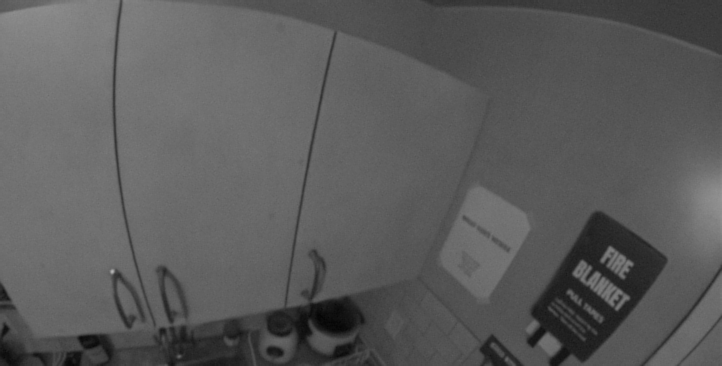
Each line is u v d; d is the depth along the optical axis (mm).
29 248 275
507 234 613
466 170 709
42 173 248
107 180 314
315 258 583
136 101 285
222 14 278
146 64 266
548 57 449
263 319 1119
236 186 431
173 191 381
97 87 245
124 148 308
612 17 281
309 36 350
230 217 456
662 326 275
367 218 622
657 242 299
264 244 523
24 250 270
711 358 166
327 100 424
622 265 344
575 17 361
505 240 618
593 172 413
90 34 203
